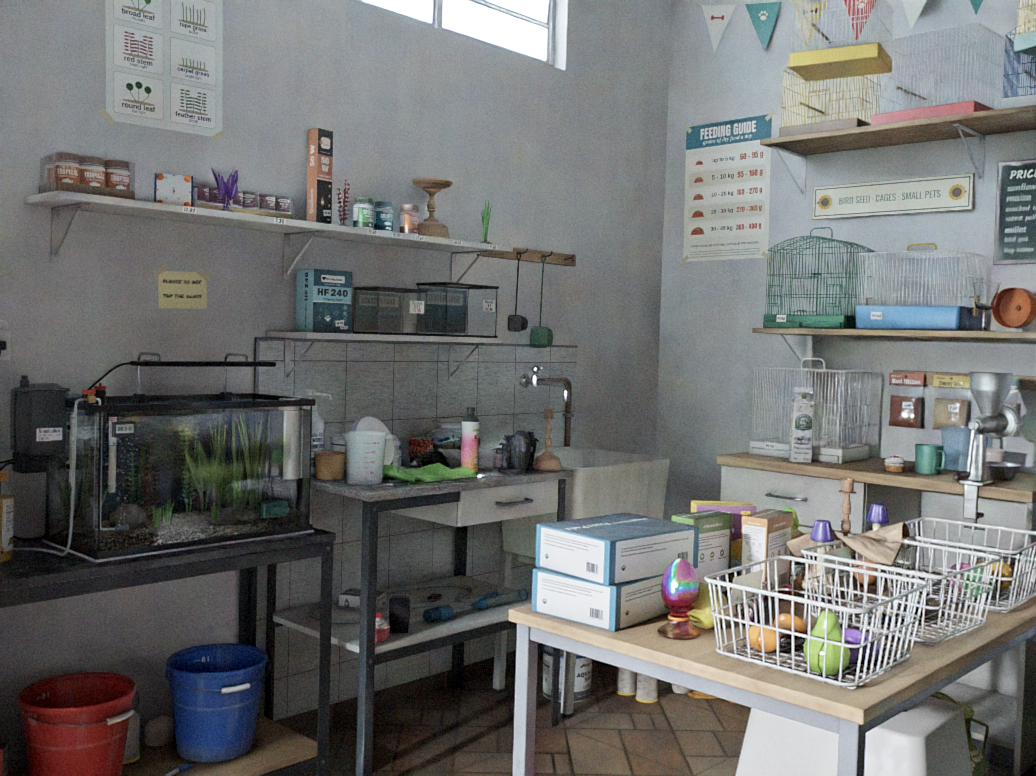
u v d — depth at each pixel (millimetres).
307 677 3289
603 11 4206
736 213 4323
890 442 3875
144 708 2896
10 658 2623
